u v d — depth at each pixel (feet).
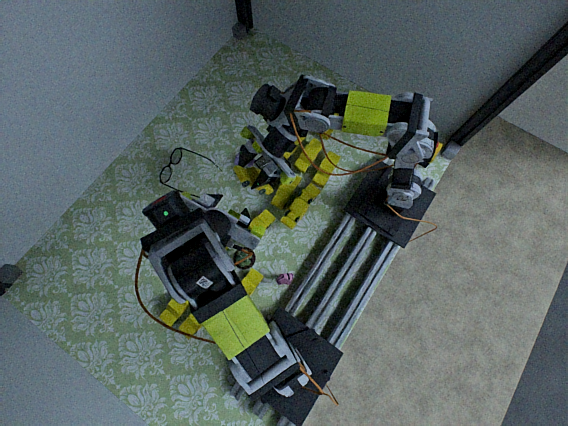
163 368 2.626
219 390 2.579
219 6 3.238
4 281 2.727
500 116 6.330
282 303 2.790
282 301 2.795
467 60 2.542
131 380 2.597
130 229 2.985
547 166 6.029
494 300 5.270
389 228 2.881
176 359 2.647
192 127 3.324
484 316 5.192
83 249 2.924
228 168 3.183
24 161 2.392
